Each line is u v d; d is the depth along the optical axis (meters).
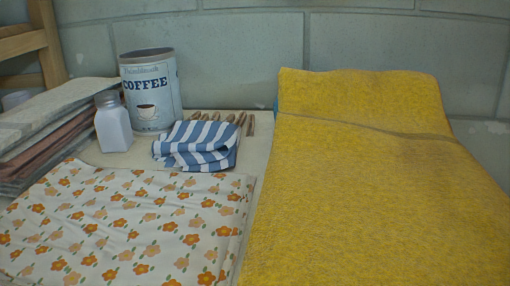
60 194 0.382
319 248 0.253
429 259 0.236
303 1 0.552
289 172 0.356
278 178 0.347
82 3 0.604
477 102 0.582
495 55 0.534
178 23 0.601
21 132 0.392
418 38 0.549
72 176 0.416
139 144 0.528
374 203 0.307
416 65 0.572
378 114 0.486
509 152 0.617
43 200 0.364
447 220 0.275
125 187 0.399
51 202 0.366
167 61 0.522
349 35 0.568
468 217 0.272
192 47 0.620
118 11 0.604
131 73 0.508
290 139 0.411
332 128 0.415
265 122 0.591
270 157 0.389
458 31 0.529
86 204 0.367
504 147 0.614
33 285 0.259
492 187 0.319
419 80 0.487
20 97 0.617
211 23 0.593
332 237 0.265
